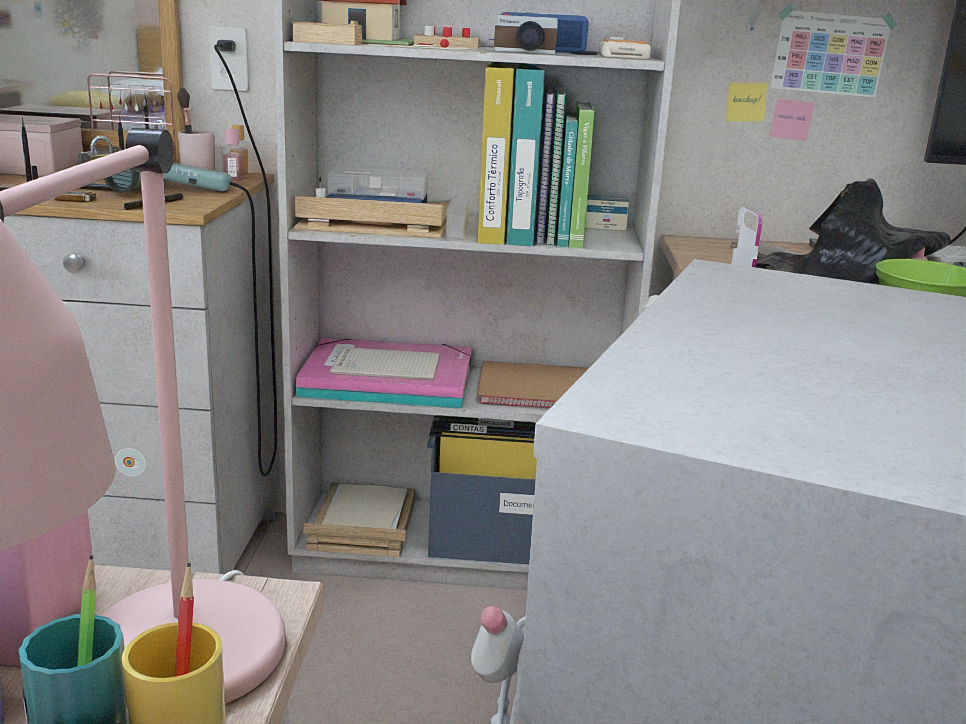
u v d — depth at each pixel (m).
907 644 0.665
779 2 1.863
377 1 1.751
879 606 0.662
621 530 0.724
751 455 0.690
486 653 0.839
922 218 1.987
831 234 1.685
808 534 0.666
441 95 1.943
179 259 1.652
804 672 0.699
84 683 0.486
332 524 2.054
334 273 2.085
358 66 1.934
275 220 2.074
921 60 1.883
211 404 1.750
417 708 1.694
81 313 1.698
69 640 0.524
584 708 0.788
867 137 1.939
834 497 0.651
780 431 0.733
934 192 1.968
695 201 2.004
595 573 0.745
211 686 0.494
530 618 0.782
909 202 1.978
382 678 1.765
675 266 1.805
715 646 0.726
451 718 1.674
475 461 1.982
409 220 1.804
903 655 0.669
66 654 0.526
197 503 1.816
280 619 0.659
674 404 0.775
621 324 2.084
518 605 2.003
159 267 0.549
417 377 1.917
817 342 0.945
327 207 1.805
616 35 1.883
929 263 1.628
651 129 1.789
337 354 2.034
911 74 1.893
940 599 0.643
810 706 0.706
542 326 2.097
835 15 1.864
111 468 0.378
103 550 1.864
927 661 0.663
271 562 2.111
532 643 0.789
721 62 1.908
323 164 2.006
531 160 1.723
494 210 1.758
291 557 2.134
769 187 1.985
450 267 2.065
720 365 0.868
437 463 2.057
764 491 0.670
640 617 0.740
